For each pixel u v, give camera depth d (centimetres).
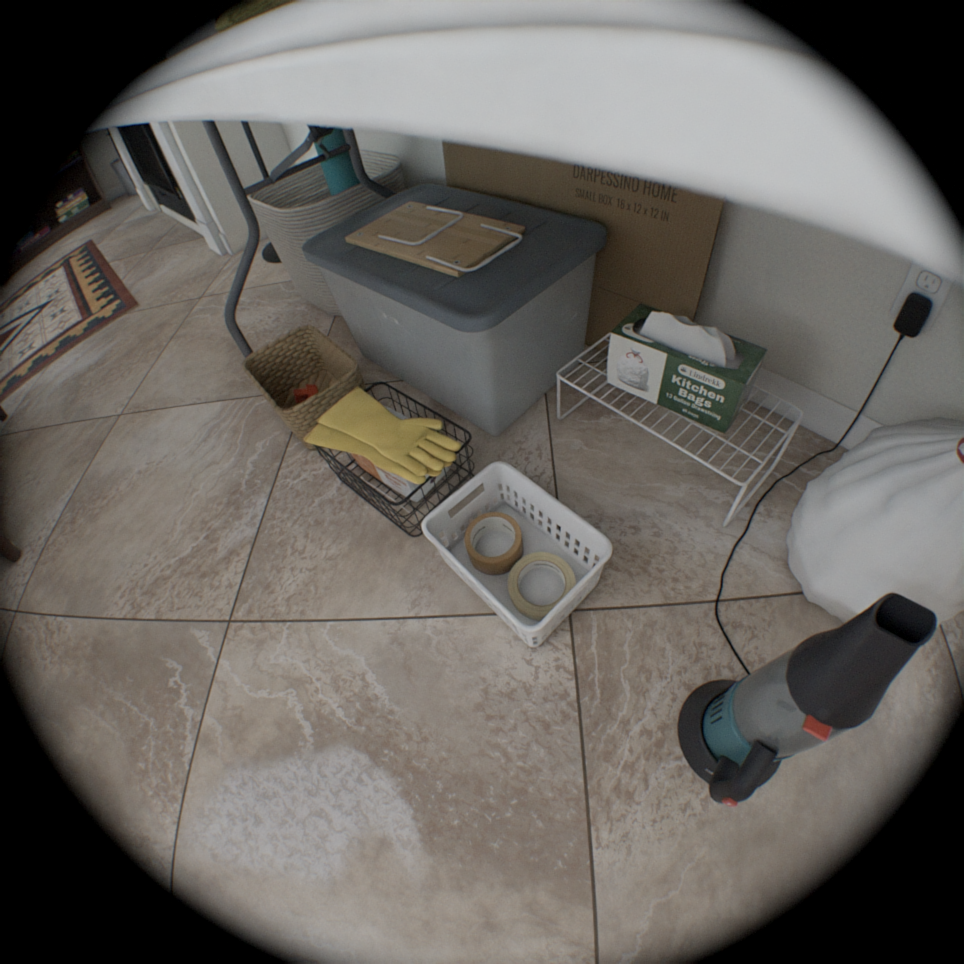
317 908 51.9
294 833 58.1
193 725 68.6
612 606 73.6
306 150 86.6
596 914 49.1
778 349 86.4
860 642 31.2
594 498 86.7
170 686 72.9
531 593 76.2
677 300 90.1
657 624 70.9
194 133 146.0
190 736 67.5
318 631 76.8
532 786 59.4
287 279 158.1
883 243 6.4
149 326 153.3
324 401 95.6
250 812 60.1
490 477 80.3
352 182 117.7
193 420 116.1
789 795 53.9
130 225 240.1
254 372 107.9
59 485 108.2
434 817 58.2
